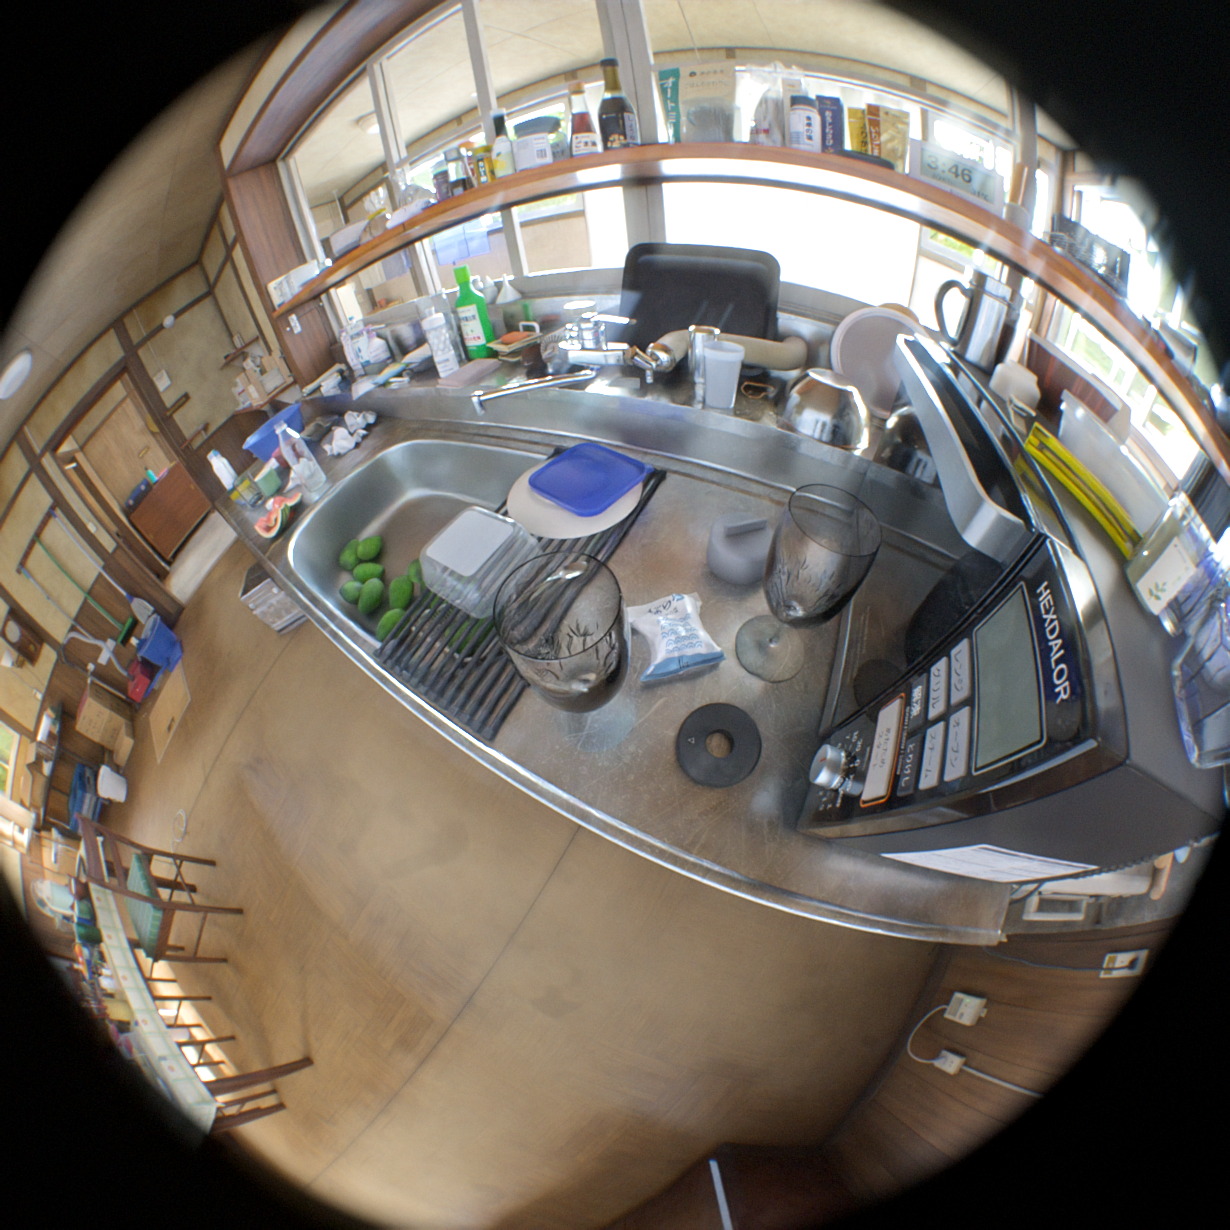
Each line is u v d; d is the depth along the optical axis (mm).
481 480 878
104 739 982
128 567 1327
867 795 187
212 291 1081
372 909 871
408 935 826
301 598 564
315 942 750
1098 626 54
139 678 1365
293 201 568
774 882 280
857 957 640
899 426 332
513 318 829
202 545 2534
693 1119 353
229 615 1798
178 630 1822
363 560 880
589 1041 608
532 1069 533
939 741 135
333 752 1230
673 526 561
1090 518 84
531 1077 510
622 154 291
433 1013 649
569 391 643
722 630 452
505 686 432
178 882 649
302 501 782
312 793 1124
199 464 1764
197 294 994
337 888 903
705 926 820
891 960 590
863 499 463
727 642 441
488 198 430
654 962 769
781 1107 317
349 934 798
